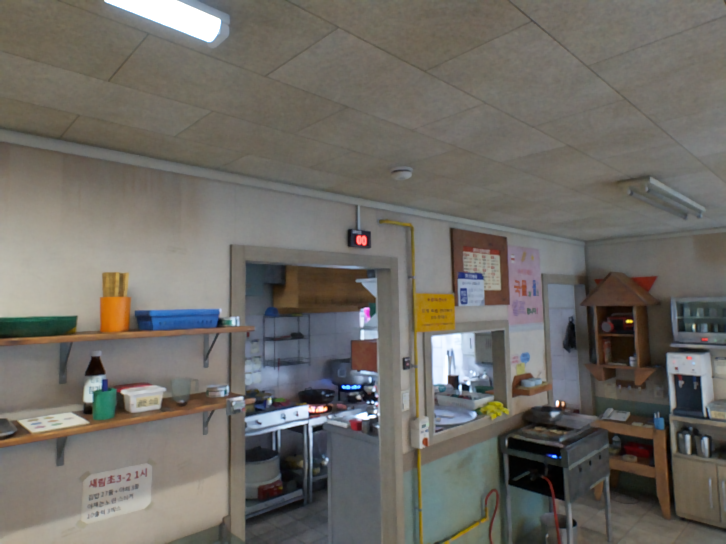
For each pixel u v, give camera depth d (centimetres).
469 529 315.7
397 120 157.9
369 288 302.3
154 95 135.9
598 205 306.8
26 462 157.2
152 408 165.8
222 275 210.6
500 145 185.1
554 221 365.8
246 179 220.9
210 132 165.6
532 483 348.9
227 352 209.6
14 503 154.2
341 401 510.1
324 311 541.0
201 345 201.6
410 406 290.3
